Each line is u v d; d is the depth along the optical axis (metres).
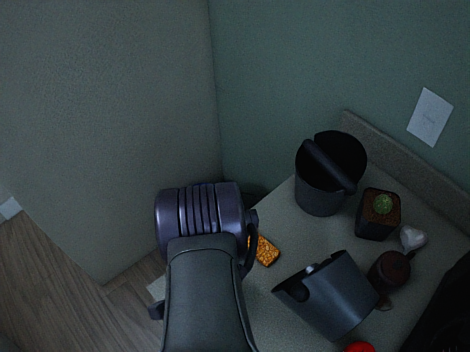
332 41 0.677
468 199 0.550
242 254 0.213
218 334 0.119
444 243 0.587
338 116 0.800
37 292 1.380
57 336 1.220
